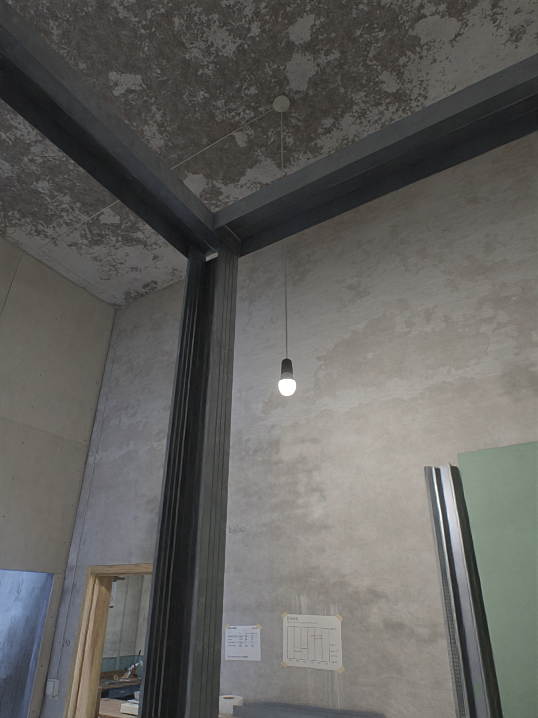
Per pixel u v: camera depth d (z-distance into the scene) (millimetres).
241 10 2027
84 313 3775
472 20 2052
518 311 2145
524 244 2268
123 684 6559
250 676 2099
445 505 1940
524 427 1924
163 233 744
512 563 1700
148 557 2721
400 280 2583
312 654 1995
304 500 2333
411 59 2213
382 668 1829
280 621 2135
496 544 1758
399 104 2420
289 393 1580
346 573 2067
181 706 502
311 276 2971
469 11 2020
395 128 596
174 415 651
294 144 2640
